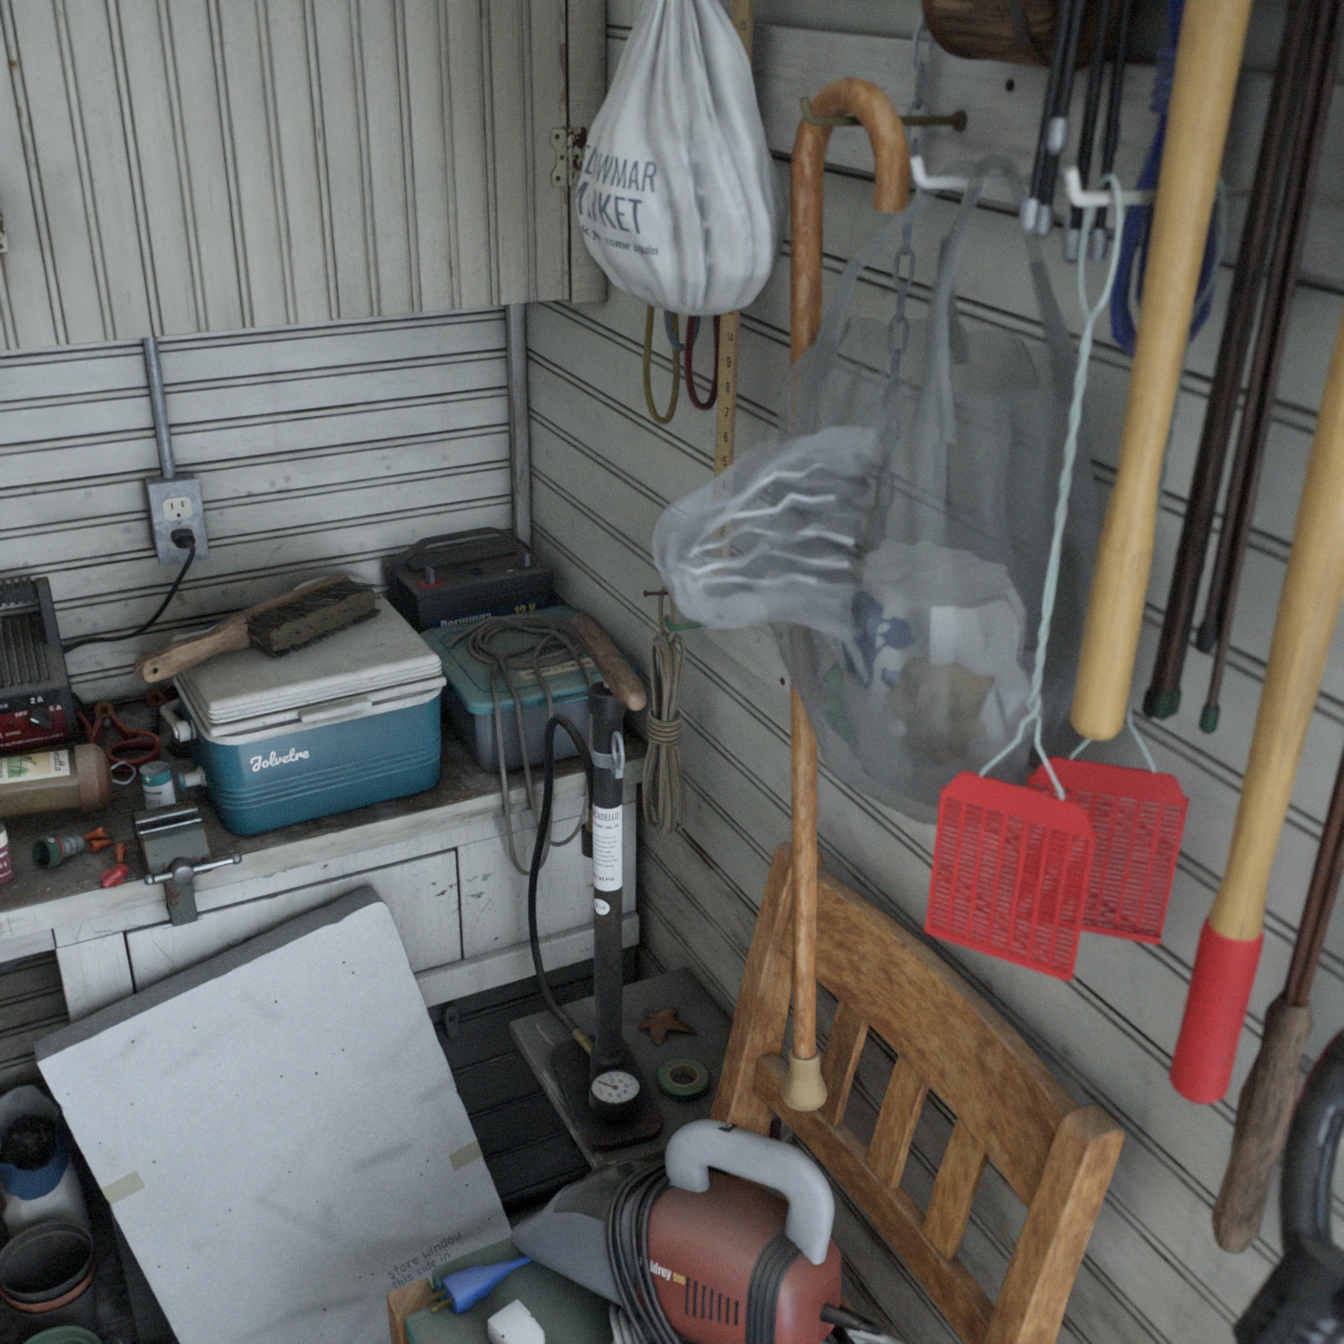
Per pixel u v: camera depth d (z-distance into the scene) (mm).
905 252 1121
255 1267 1708
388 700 1650
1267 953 974
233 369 1812
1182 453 957
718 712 1648
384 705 1643
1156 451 818
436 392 1946
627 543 1784
